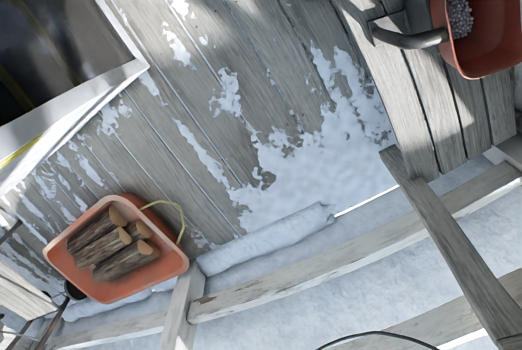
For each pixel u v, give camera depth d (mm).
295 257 1074
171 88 871
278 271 933
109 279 1252
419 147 715
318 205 1056
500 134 685
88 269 1294
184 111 905
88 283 1266
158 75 847
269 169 1003
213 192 1055
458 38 473
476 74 404
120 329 1112
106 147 972
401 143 711
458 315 507
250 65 834
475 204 697
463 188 752
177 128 934
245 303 900
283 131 935
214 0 741
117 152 981
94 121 922
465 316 496
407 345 525
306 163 989
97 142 962
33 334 1491
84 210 1119
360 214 1040
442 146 711
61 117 428
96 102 622
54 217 1151
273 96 879
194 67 836
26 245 1267
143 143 962
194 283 1121
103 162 1003
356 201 1065
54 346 1278
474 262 483
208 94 878
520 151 678
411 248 871
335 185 1031
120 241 1039
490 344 701
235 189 1047
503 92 626
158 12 753
